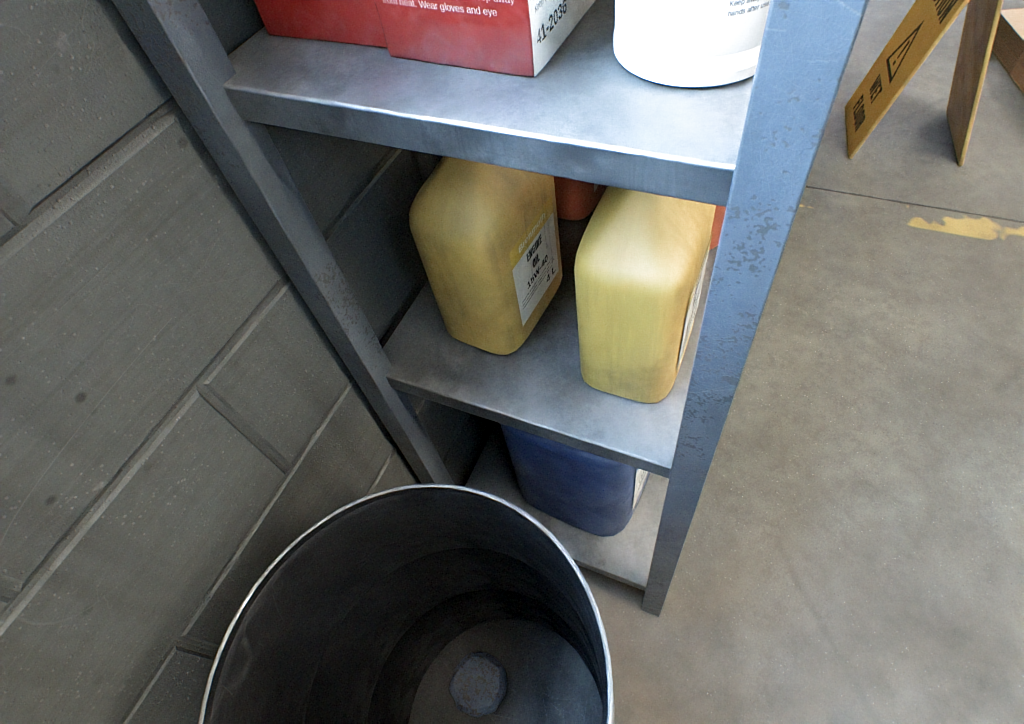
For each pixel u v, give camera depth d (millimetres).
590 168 363
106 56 407
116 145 431
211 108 434
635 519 1139
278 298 620
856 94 1910
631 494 1016
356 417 818
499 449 1256
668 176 346
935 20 1536
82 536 482
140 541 535
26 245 392
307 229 558
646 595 1035
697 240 548
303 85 424
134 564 536
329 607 703
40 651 473
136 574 541
